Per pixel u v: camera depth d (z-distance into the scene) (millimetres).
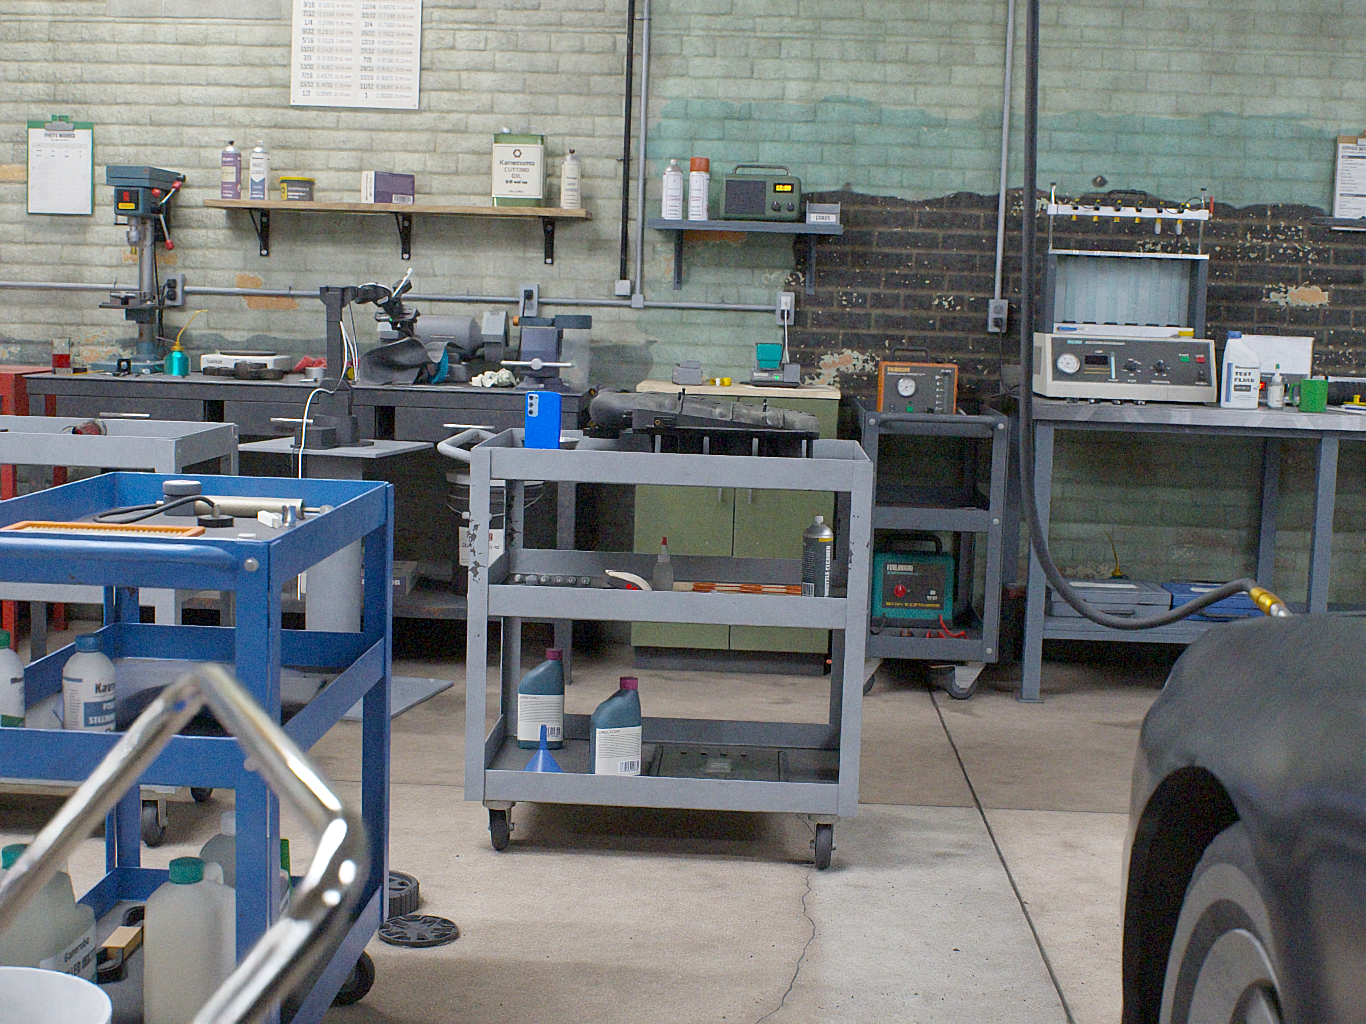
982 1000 3121
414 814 4127
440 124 6089
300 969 810
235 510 2907
